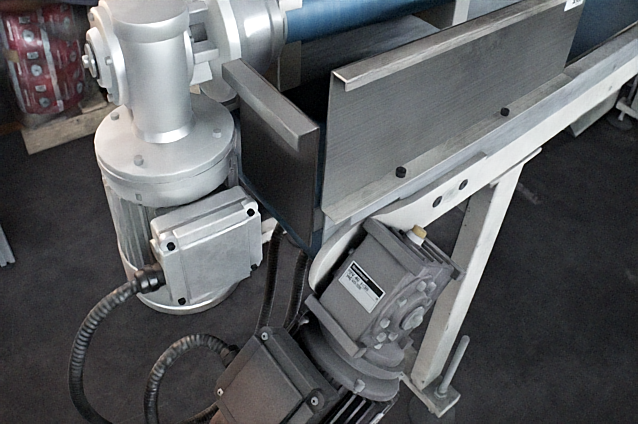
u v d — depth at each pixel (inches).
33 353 42.69
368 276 17.84
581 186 69.56
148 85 17.29
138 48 16.65
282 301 51.46
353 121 16.28
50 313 46.72
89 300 48.77
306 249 20.44
